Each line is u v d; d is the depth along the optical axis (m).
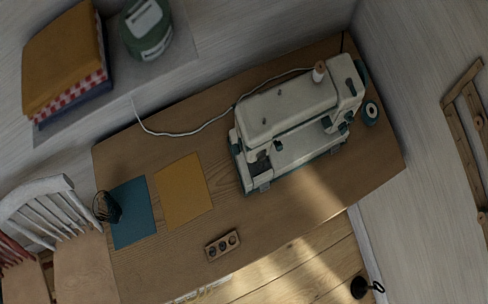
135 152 1.051
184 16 0.693
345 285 1.642
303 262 1.682
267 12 0.974
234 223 0.990
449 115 0.737
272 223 0.991
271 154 0.980
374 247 1.551
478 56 0.608
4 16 0.497
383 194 1.336
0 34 0.521
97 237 1.260
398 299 1.371
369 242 1.589
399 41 0.947
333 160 1.052
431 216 0.989
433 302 1.047
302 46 1.235
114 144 1.058
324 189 1.023
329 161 1.051
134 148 1.055
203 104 1.104
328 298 1.622
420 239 1.091
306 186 1.026
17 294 1.151
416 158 1.020
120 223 0.979
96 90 0.618
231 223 0.989
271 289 1.639
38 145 0.601
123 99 0.643
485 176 0.670
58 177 0.876
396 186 1.207
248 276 1.659
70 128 0.620
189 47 0.668
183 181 1.025
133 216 0.987
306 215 0.999
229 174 1.035
